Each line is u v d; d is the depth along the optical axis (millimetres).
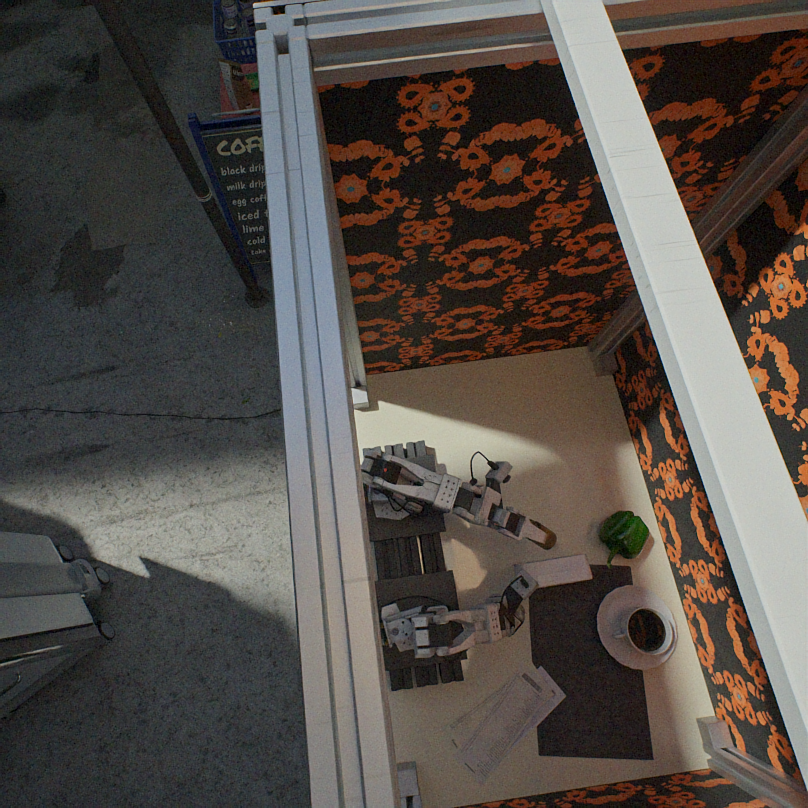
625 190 298
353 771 229
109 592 1810
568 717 886
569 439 1051
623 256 783
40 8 2803
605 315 979
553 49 402
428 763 872
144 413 2026
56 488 1935
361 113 477
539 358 1111
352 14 378
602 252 764
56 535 1878
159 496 1917
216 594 1801
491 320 932
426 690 908
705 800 762
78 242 2296
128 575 1827
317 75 396
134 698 1700
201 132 1622
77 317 2172
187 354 2106
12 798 1615
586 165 583
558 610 942
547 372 1100
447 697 903
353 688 232
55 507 1911
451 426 1065
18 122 2536
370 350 986
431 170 558
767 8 402
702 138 567
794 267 602
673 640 905
